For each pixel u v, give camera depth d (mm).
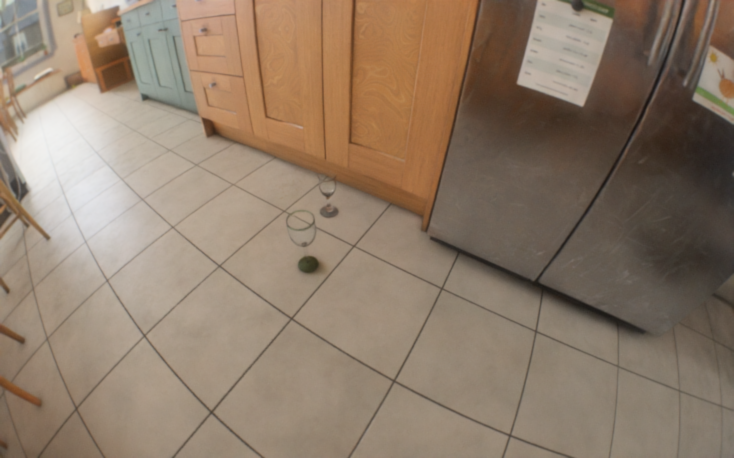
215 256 885
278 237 974
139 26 1421
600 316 800
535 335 756
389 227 1052
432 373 670
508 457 508
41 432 316
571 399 604
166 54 1449
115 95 2315
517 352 715
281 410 572
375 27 690
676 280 519
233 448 487
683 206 432
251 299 785
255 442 507
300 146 1128
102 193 1077
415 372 671
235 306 761
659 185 449
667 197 449
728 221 364
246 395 585
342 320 766
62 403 415
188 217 1008
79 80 3135
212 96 1244
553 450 508
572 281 718
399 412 594
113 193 1083
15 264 674
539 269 759
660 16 277
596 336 745
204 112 1352
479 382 653
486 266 945
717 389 511
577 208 597
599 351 705
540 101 510
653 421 508
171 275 807
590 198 565
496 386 644
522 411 592
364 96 849
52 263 737
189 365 612
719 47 225
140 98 2134
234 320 728
